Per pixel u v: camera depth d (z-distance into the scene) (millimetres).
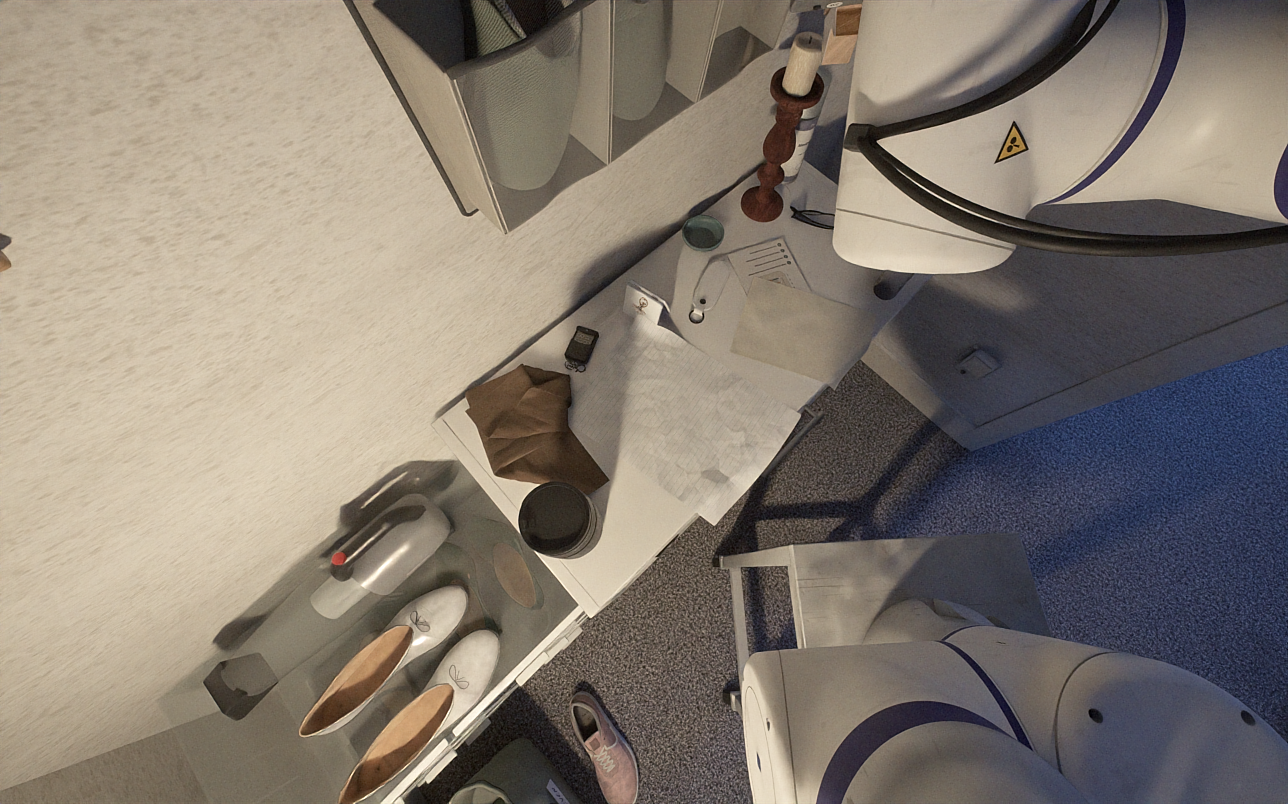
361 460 667
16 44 247
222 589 656
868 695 331
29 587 461
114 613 554
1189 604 1344
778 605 1312
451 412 709
